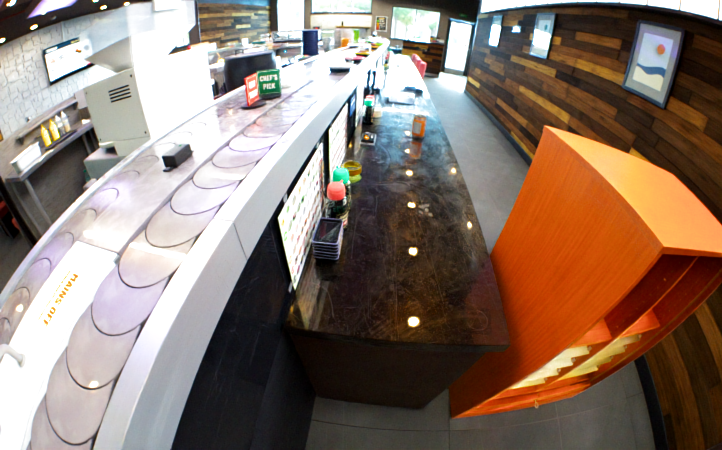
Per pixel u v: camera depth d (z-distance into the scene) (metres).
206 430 0.239
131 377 0.138
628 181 0.379
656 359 0.878
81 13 2.089
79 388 0.114
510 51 3.266
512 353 0.636
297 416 0.720
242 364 0.358
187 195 0.324
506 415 0.960
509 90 3.450
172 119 0.650
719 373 0.378
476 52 4.904
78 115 1.392
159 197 0.312
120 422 0.108
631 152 1.298
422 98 2.039
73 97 1.261
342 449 0.861
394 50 7.408
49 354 0.118
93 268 0.206
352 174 0.917
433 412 0.996
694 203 0.399
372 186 0.953
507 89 3.519
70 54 2.418
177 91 0.636
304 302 0.585
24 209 0.942
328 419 0.957
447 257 0.715
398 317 0.571
